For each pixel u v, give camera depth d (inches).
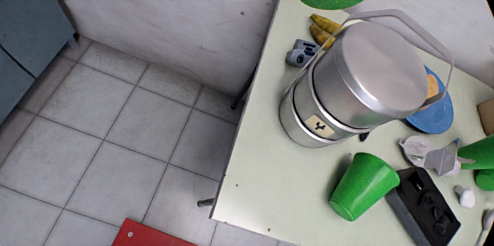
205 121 46.59
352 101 10.40
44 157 37.05
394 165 18.27
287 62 18.74
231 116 48.48
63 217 34.89
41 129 38.38
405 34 25.30
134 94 44.76
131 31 40.23
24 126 37.84
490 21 20.61
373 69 10.10
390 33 11.52
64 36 39.70
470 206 18.04
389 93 9.89
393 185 14.33
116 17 37.98
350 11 24.94
